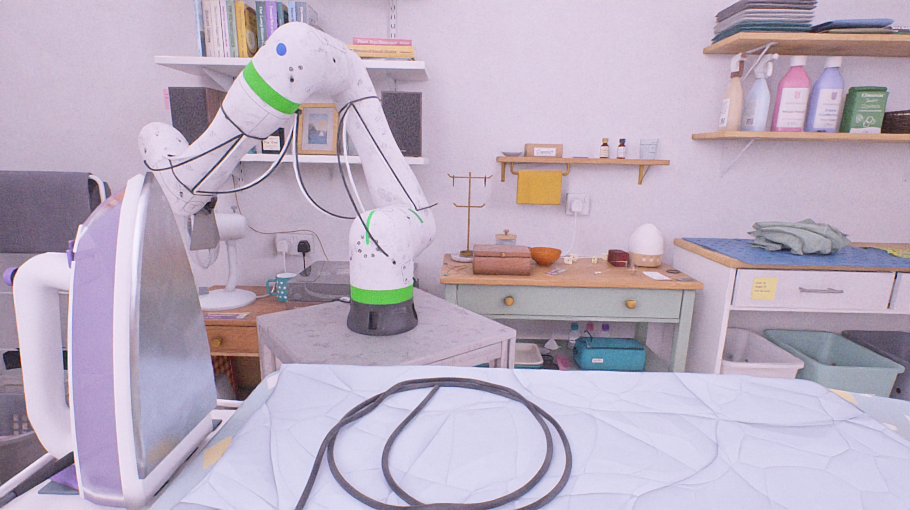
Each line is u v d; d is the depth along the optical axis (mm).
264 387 587
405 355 863
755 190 1862
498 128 1821
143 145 1076
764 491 418
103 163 1871
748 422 529
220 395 1746
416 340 934
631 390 596
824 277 1486
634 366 1655
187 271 452
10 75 1801
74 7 1743
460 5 1724
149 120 1831
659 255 1704
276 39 892
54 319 431
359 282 949
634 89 1782
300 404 547
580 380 616
